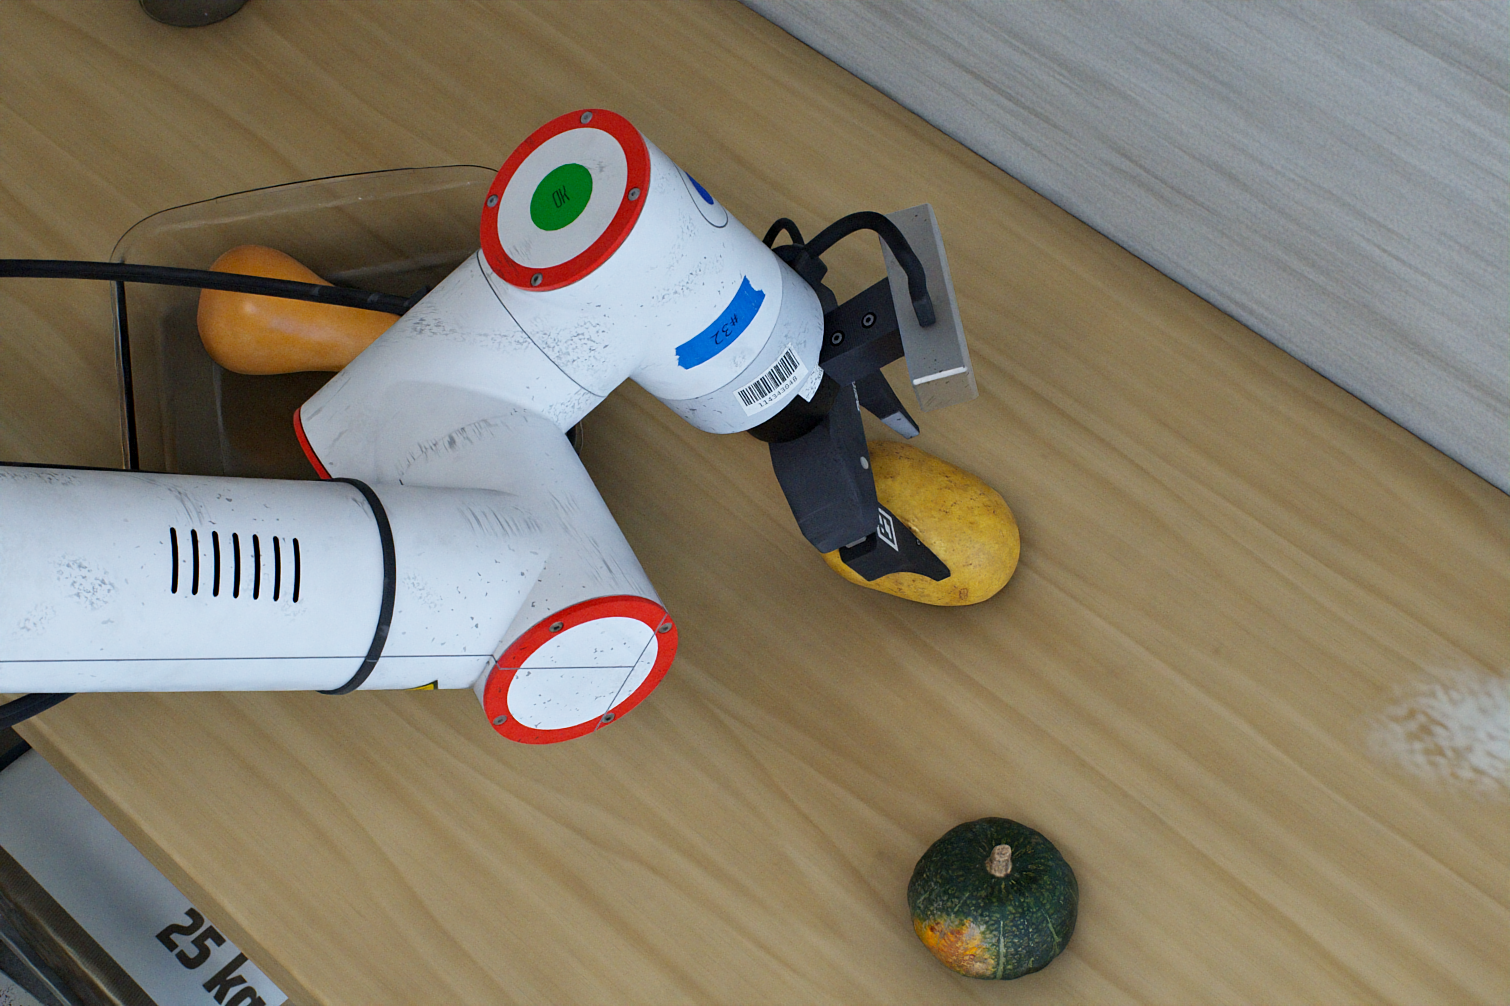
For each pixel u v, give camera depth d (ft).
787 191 4.837
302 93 5.007
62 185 4.851
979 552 4.089
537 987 3.807
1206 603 4.241
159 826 3.980
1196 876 3.921
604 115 3.421
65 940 6.094
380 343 3.512
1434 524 4.342
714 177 4.861
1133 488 4.392
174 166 4.882
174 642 2.943
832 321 3.752
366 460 3.462
